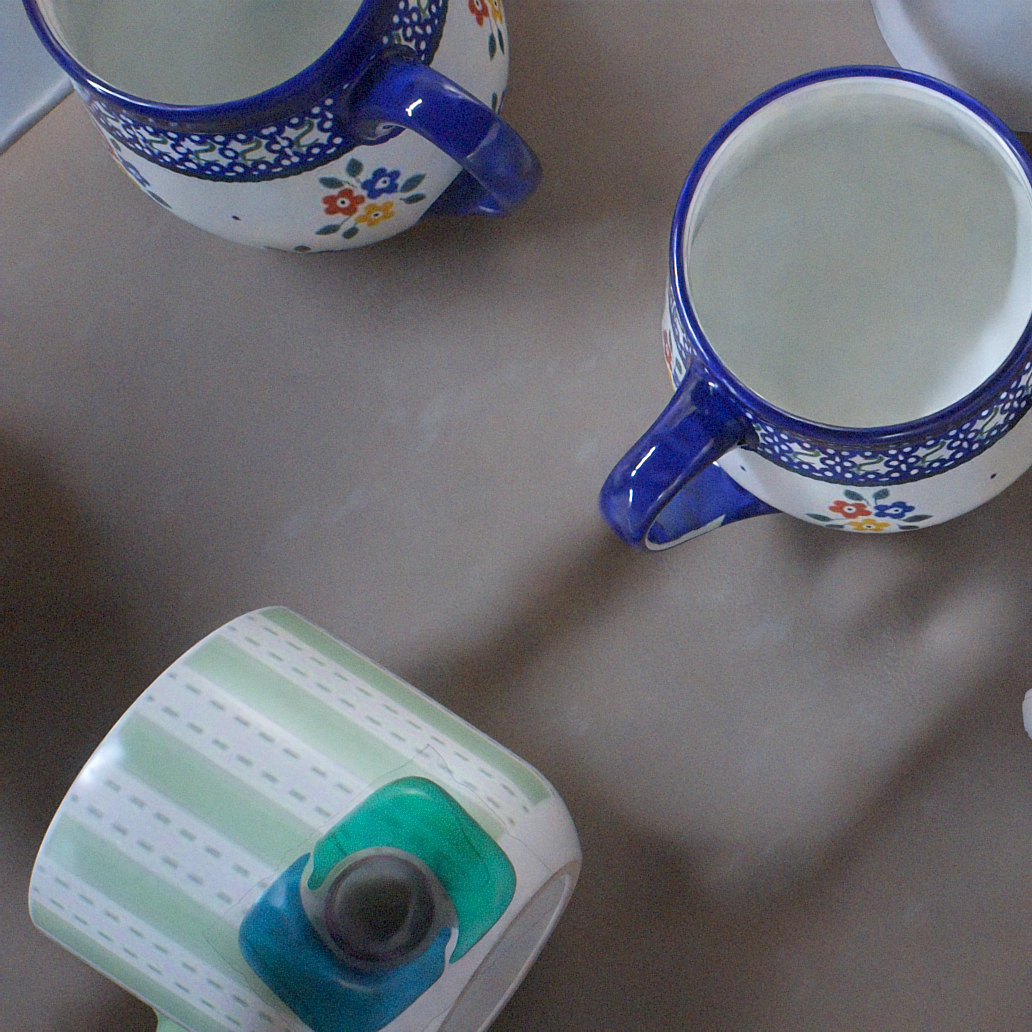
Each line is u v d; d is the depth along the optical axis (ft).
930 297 1.532
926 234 1.532
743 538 1.524
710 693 1.504
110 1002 1.460
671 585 1.517
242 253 1.552
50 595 1.507
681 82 1.581
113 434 1.527
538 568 1.517
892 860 1.487
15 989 1.460
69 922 1.225
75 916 1.219
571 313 1.549
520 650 1.507
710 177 1.276
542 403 1.537
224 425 1.530
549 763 1.494
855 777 1.496
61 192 1.557
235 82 1.549
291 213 1.383
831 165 1.484
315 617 1.508
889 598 1.518
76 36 1.373
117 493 1.520
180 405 1.532
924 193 1.511
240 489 1.522
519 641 1.508
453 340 1.544
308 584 1.512
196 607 1.507
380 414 1.534
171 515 1.518
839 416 1.516
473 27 1.401
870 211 1.525
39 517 1.516
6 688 1.495
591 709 1.501
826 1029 1.467
